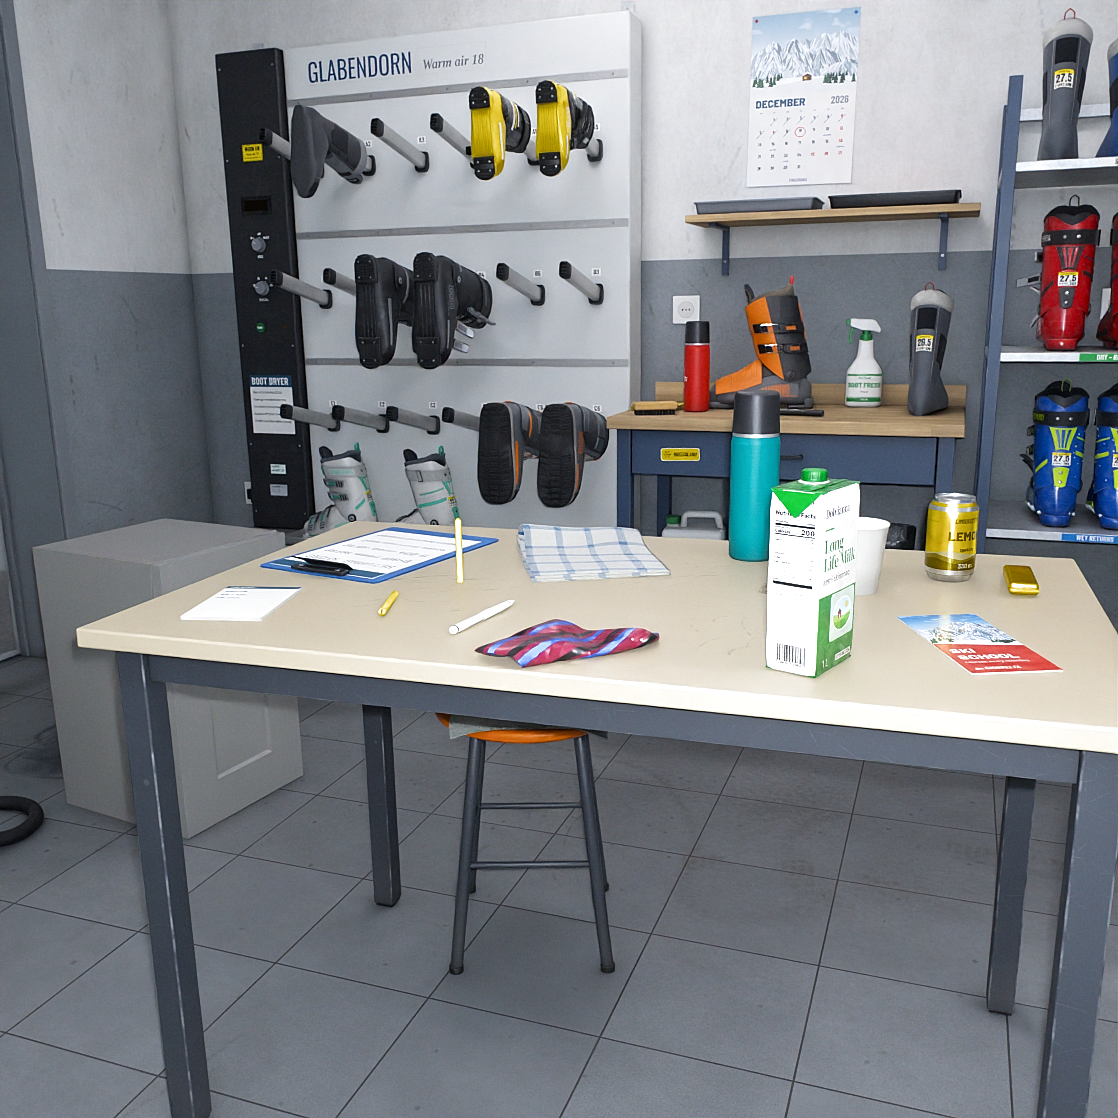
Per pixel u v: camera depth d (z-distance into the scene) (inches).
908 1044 64.85
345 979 71.95
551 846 89.29
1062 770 40.02
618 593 56.23
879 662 44.86
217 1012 68.76
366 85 131.69
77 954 75.21
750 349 128.66
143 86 142.09
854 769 103.15
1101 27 109.18
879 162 119.15
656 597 55.35
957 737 40.96
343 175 129.19
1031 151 113.83
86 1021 68.07
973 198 116.74
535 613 52.78
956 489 124.20
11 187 125.01
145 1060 64.44
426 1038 66.02
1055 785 99.13
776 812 94.67
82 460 136.56
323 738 112.52
